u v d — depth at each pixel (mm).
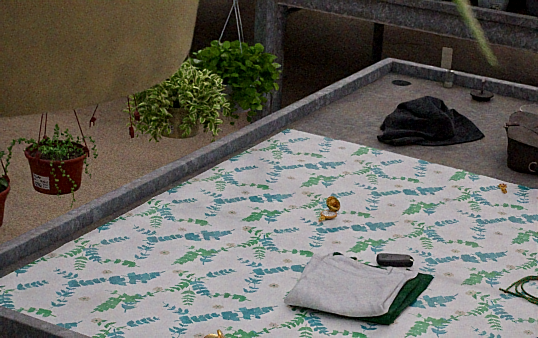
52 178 3030
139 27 357
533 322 2492
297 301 2475
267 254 2712
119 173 5077
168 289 2543
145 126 3515
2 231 4532
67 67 345
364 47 6877
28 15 333
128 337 2361
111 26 348
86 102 355
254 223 2846
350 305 2462
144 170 5118
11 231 4536
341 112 3579
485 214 2964
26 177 4994
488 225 2904
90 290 2524
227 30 7058
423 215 2940
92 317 2424
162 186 3018
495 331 2450
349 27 7229
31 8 332
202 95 3384
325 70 6462
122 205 2898
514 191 3101
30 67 340
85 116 5665
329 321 2452
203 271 2623
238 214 2896
